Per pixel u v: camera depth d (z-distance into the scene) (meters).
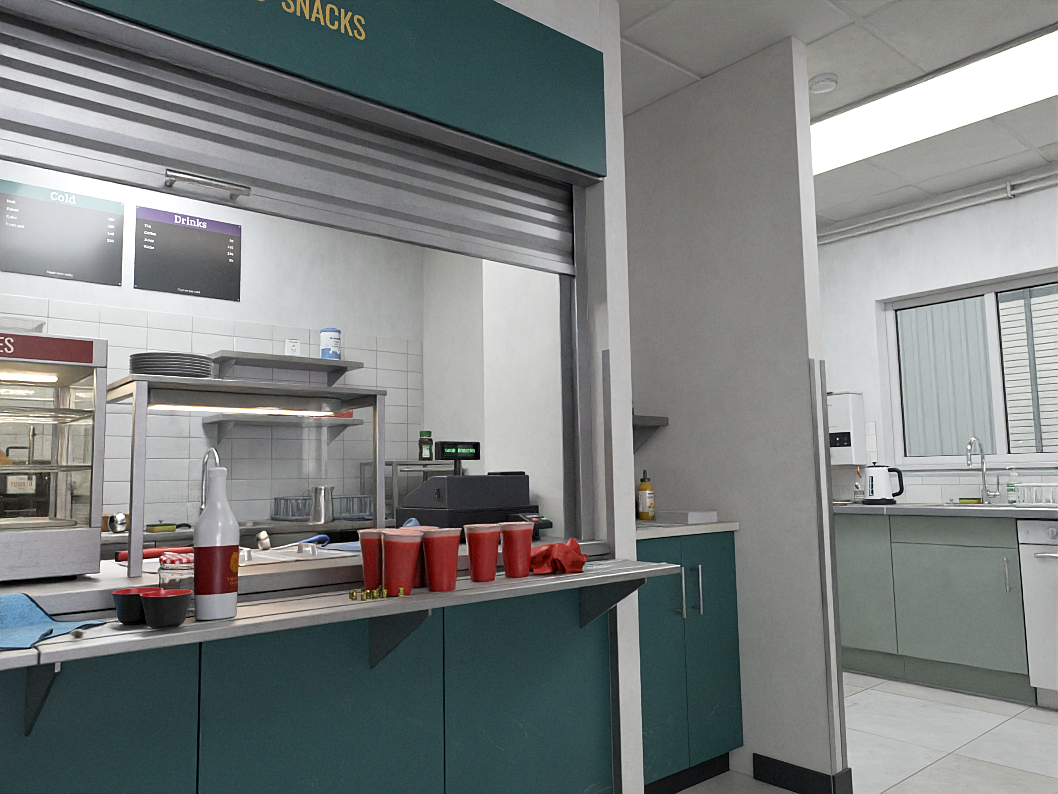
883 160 4.059
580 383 2.503
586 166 2.465
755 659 2.862
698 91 3.193
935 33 2.887
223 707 1.664
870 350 4.849
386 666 1.918
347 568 1.859
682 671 2.692
